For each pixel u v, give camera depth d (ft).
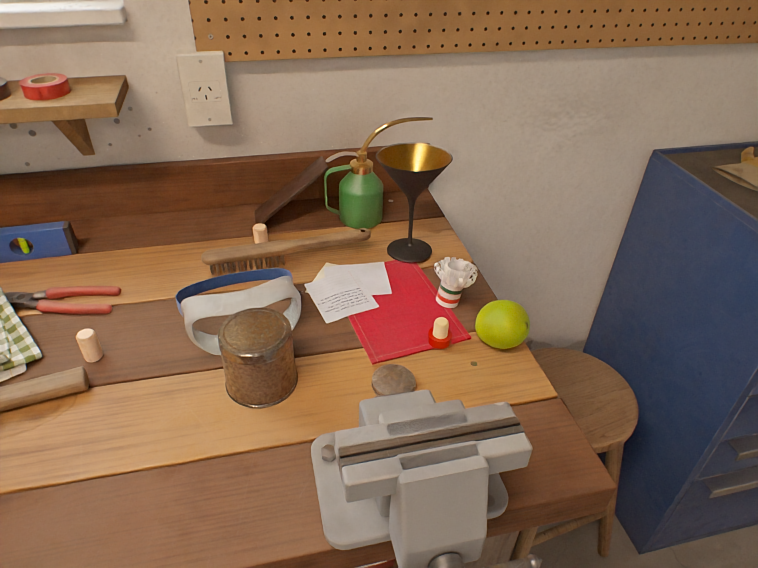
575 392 3.851
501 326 2.325
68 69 2.822
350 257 3.003
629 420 3.654
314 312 2.633
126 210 3.257
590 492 1.918
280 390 2.166
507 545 2.391
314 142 3.366
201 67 2.848
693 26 3.404
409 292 2.756
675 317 3.914
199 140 3.197
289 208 3.402
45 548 1.708
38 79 2.643
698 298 3.682
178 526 1.778
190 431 2.072
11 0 2.718
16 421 2.084
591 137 3.806
